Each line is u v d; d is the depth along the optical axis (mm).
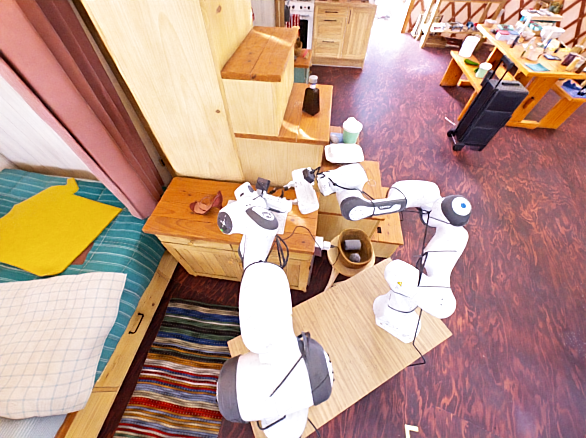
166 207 1317
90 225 1462
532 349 1584
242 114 1071
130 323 1440
